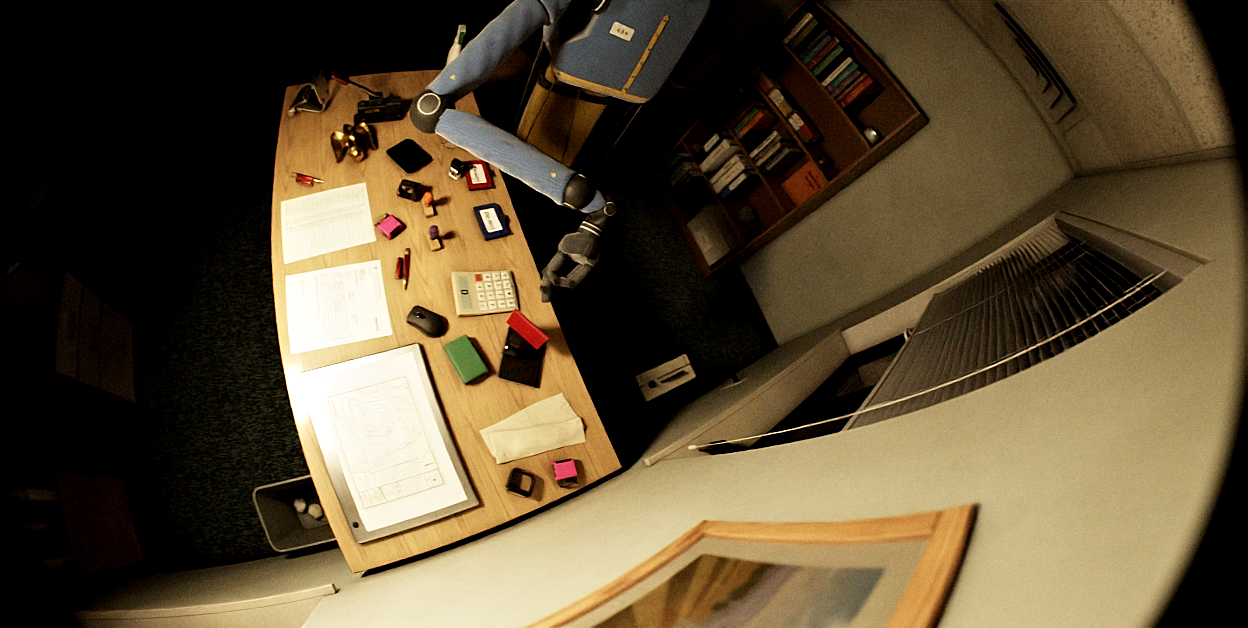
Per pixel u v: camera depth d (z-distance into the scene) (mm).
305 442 646
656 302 2455
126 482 566
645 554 427
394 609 397
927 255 1656
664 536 464
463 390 887
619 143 2731
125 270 899
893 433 397
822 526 275
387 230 934
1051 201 853
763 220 2539
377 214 966
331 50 2137
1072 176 821
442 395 857
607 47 1030
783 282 2532
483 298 997
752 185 2443
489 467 831
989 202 1280
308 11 2178
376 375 782
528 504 828
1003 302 561
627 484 849
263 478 1062
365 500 644
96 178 602
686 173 2669
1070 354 205
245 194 1484
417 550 660
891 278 1873
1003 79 1005
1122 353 121
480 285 1008
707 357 2448
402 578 553
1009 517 130
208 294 1209
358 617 364
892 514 244
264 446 1128
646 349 2268
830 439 517
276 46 1899
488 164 1215
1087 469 92
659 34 1013
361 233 920
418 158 1086
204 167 1365
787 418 1196
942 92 1332
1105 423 100
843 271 2137
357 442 694
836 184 1852
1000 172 1186
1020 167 1078
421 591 471
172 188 1201
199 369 1064
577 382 1032
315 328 765
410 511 682
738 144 2236
